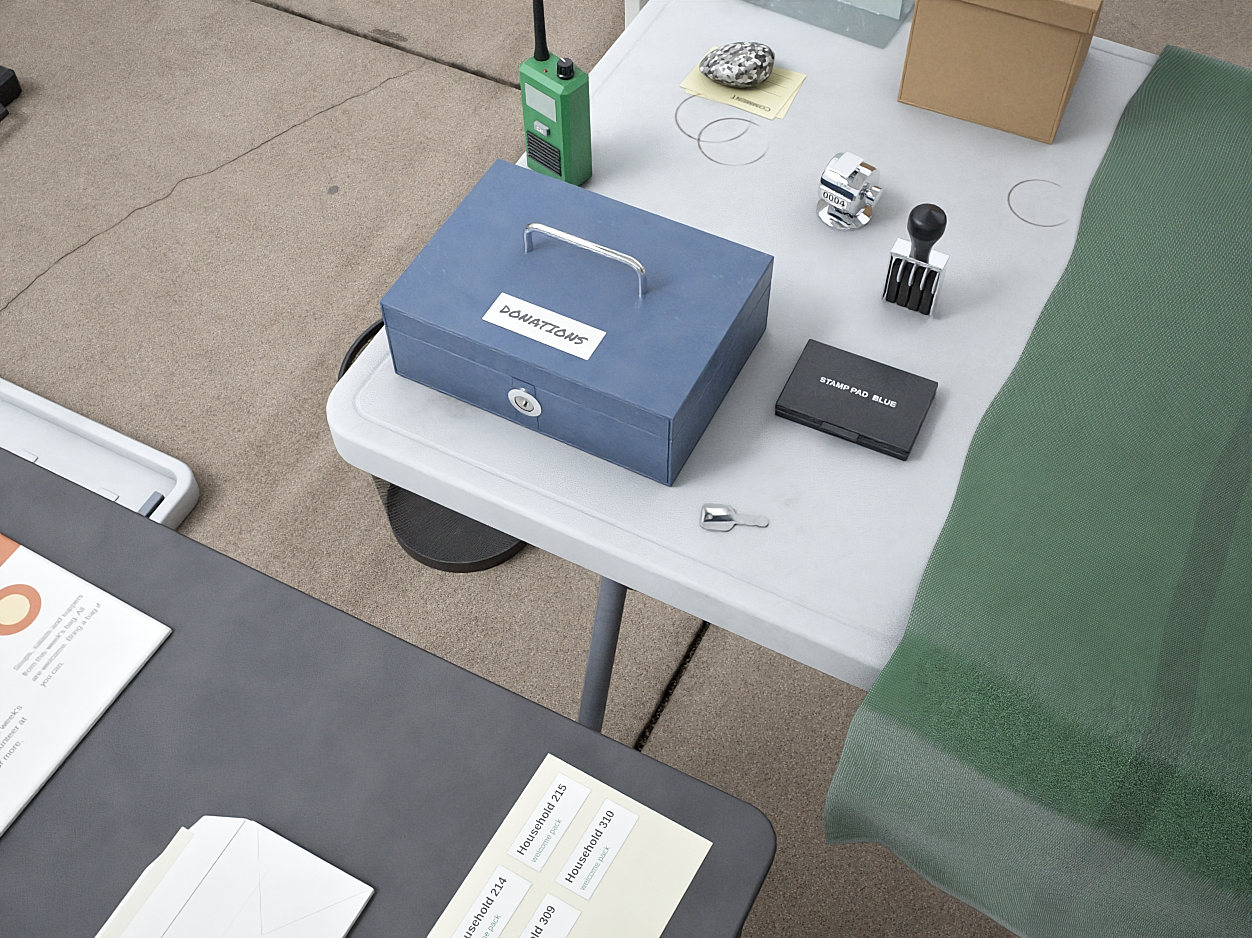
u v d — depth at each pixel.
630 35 1.386
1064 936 1.089
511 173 1.144
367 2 2.623
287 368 2.104
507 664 1.811
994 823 1.017
